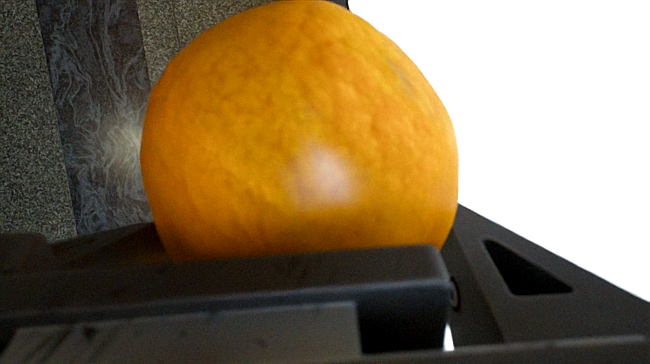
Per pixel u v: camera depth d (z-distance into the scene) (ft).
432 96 0.314
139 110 3.415
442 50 0.889
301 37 0.260
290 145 0.235
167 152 0.263
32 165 3.451
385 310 0.190
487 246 0.337
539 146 0.892
